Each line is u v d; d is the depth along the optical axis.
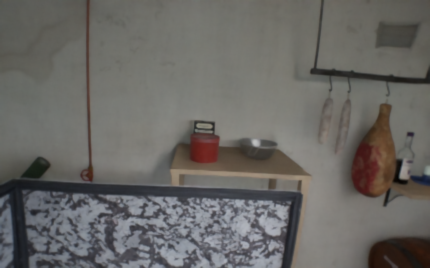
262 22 1.291
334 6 1.285
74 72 1.308
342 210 1.531
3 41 1.263
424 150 1.470
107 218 0.922
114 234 0.937
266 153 1.256
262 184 1.476
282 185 1.481
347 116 1.143
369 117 1.415
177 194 0.887
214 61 1.322
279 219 0.959
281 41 1.314
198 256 0.974
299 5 1.279
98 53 1.294
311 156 1.451
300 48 1.325
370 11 1.296
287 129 1.412
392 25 1.311
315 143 1.435
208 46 1.306
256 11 1.279
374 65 1.355
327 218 1.538
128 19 1.265
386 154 1.115
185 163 1.067
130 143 1.397
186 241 0.958
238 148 1.384
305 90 1.371
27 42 1.267
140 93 1.343
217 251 0.974
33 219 0.909
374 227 1.567
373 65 1.355
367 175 1.176
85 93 1.333
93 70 1.310
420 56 1.354
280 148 1.434
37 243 0.930
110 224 0.928
